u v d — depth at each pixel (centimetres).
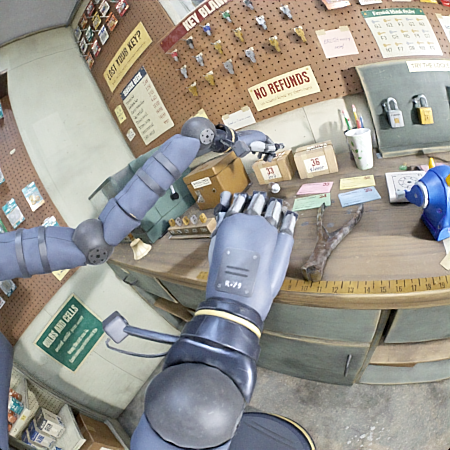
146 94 86.2
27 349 54.0
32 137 68.8
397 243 24.1
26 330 57.8
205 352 12.2
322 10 31.2
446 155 29.1
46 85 68.3
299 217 44.6
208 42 56.7
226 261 17.2
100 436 50.0
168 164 34.1
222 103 73.7
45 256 23.8
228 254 17.5
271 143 47.6
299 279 30.3
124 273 89.4
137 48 68.1
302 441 36.0
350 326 28.2
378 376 50.2
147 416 8.0
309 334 36.8
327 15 31.8
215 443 6.7
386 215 30.0
